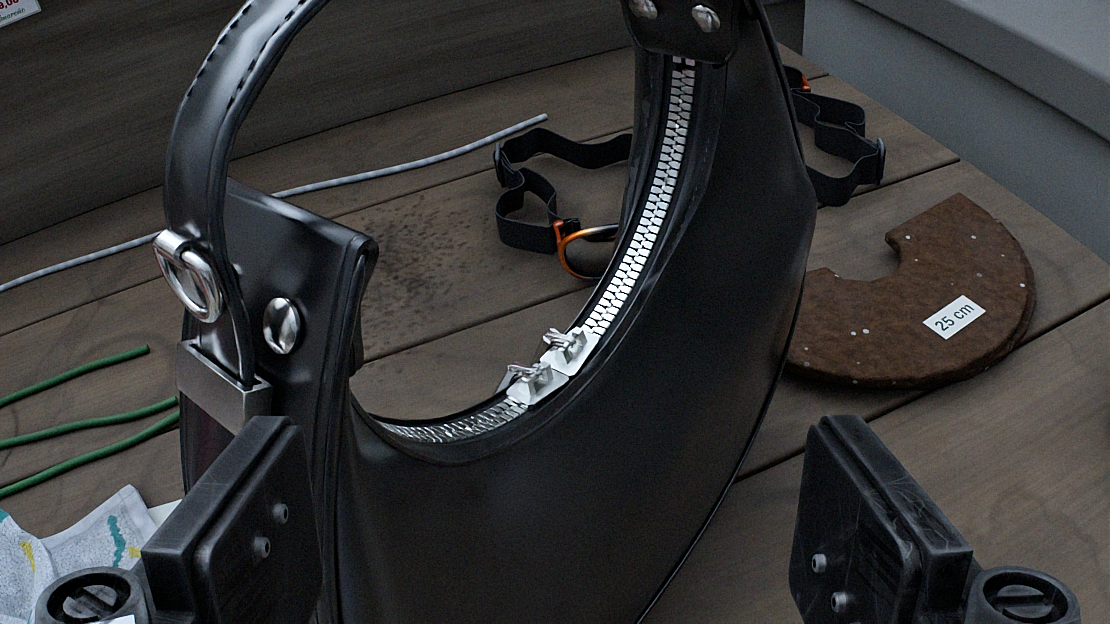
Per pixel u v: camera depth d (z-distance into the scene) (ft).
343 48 2.014
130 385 1.439
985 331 1.219
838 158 1.747
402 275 1.596
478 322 1.471
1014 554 0.968
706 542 1.062
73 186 1.933
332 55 2.014
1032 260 1.412
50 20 1.659
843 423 0.353
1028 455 1.085
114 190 1.990
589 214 1.682
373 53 2.054
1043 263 1.402
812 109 1.827
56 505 1.224
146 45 1.801
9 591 0.954
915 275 1.343
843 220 1.571
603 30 2.263
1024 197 2.025
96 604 0.237
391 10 2.000
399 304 1.528
